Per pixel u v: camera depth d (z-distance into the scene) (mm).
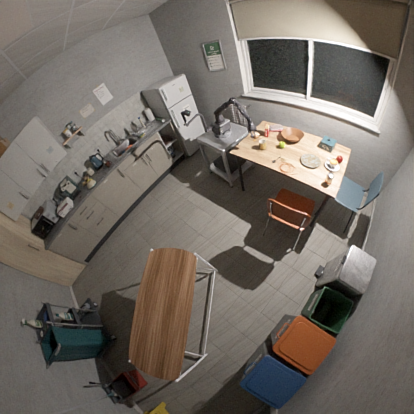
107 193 2178
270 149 1663
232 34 1302
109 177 2095
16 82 681
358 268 961
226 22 1183
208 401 1045
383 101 896
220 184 2549
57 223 1802
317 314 1311
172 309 1049
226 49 1533
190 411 983
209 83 2203
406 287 491
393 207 1073
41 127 1203
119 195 2358
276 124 1886
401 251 704
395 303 516
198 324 1576
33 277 1519
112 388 1037
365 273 920
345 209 1800
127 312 1806
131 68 1881
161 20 1460
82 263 2253
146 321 1032
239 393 1052
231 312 1574
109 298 1966
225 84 2051
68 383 719
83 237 2120
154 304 1095
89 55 1307
